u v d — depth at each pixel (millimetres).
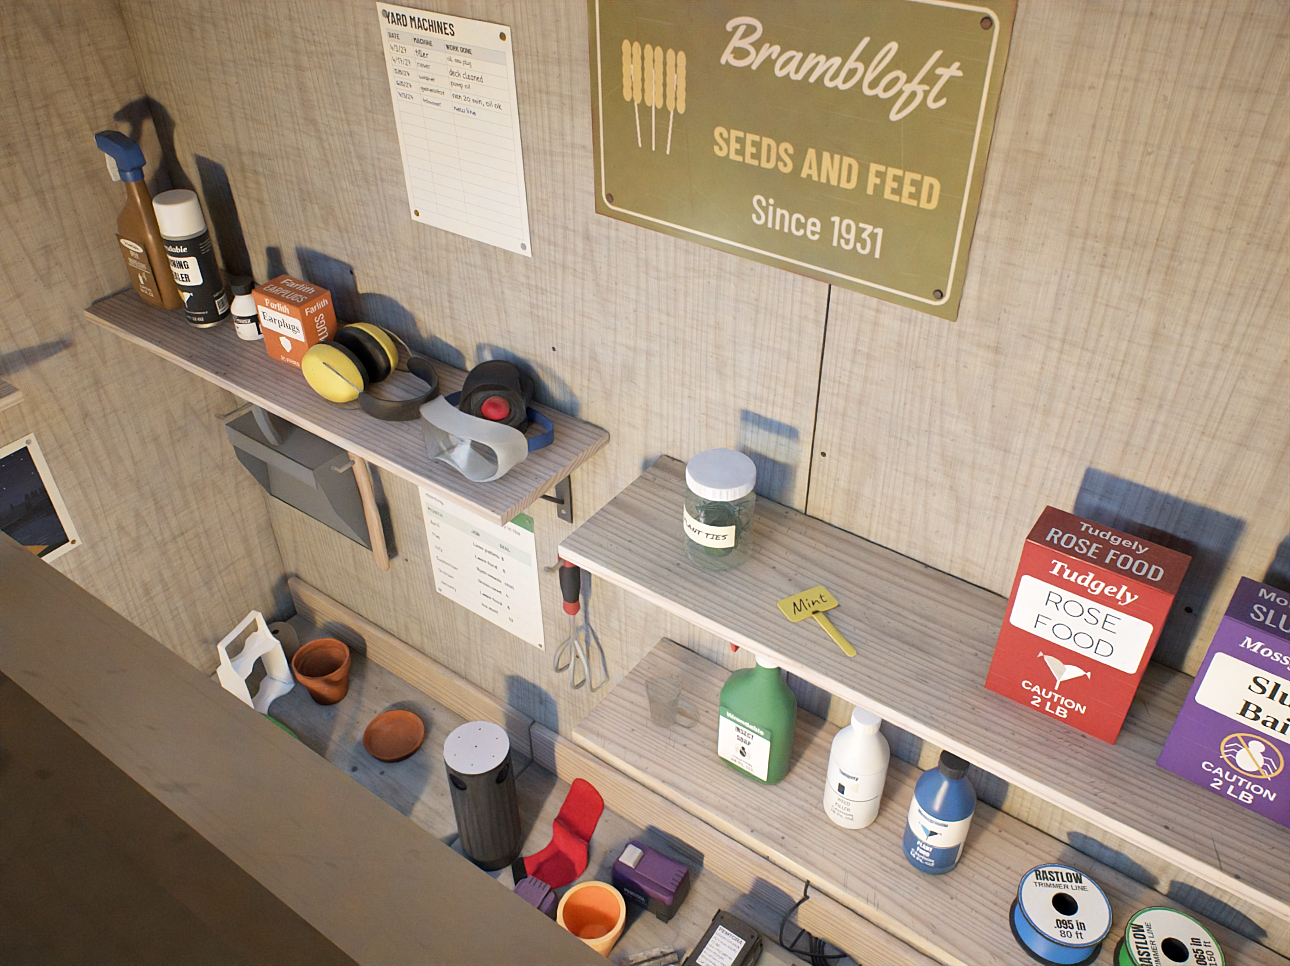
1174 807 978
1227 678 921
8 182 1584
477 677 2056
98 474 1880
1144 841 960
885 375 1140
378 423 1469
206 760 172
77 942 97
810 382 1205
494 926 162
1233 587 1027
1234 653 905
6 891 102
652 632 1636
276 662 2174
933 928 1249
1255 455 950
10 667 170
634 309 1309
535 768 2037
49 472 1801
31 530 1813
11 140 1567
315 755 203
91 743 155
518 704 2013
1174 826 963
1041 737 1042
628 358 1360
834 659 1123
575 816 1950
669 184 1177
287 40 1436
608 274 1305
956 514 1178
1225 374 929
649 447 1423
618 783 1897
